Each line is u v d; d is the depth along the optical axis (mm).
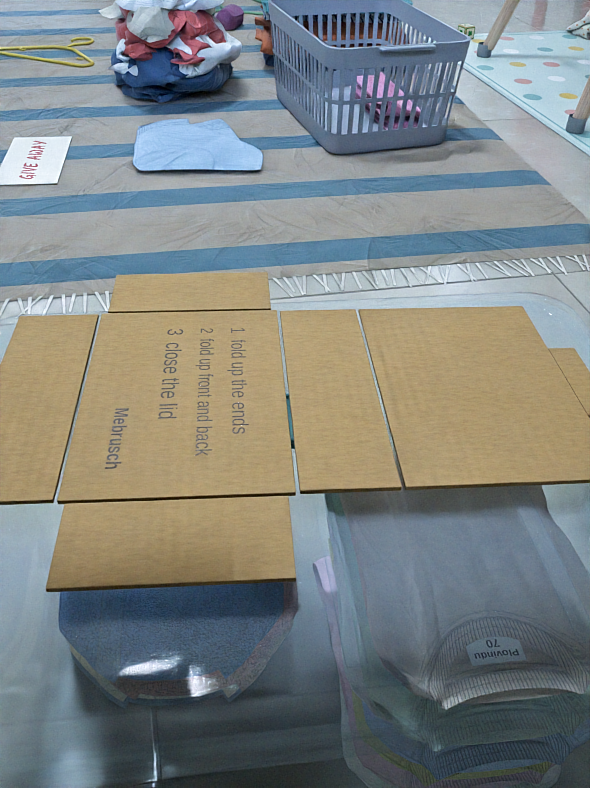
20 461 411
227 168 1325
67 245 1119
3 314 983
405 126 1487
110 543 367
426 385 474
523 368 491
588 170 1399
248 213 1213
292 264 1093
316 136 1444
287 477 406
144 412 447
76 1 2287
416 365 491
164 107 1585
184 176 1317
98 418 441
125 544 367
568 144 1497
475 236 1173
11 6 2226
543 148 1477
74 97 1618
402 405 457
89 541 368
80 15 2158
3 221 1173
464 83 1779
